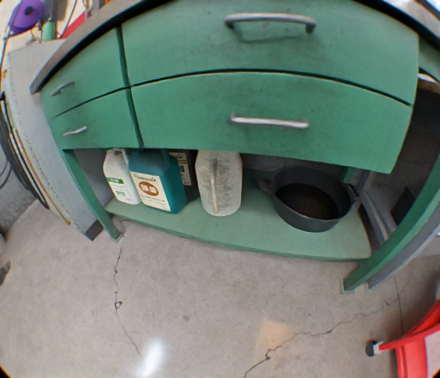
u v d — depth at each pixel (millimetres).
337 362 262
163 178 554
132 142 314
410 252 289
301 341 381
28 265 531
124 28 167
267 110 210
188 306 541
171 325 471
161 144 296
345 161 214
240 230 587
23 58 190
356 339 309
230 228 598
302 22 105
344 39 116
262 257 711
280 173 730
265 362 340
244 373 313
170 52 189
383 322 308
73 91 267
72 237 794
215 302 555
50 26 325
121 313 483
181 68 202
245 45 164
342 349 299
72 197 636
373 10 65
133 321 464
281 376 281
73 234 815
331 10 97
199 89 217
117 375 249
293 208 647
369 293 448
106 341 362
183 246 784
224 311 522
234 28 152
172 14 149
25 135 341
